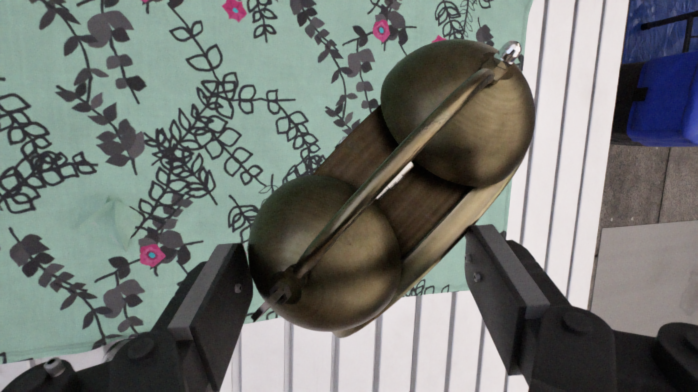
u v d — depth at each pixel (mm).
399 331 461
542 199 525
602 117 548
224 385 384
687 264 2104
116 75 308
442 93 97
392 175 71
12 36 278
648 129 1292
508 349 85
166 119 327
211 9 328
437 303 478
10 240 296
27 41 282
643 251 1916
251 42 344
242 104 349
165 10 314
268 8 346
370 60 393
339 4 371
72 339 320
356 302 98
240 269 111
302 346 412
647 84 1319
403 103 103
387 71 402
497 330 91
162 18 314
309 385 423
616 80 549
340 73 382
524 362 80
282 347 403
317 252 78
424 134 71
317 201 100
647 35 1684
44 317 313
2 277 298
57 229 307
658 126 1264
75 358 327
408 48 408
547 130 509
